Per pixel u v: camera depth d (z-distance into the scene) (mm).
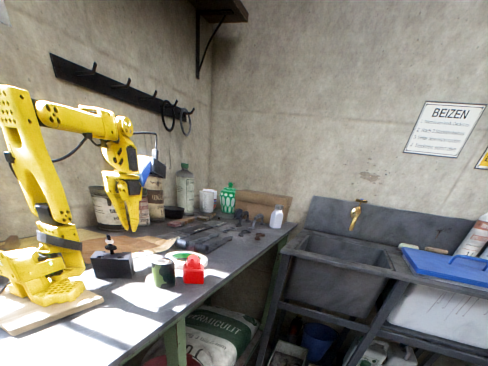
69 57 623
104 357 317
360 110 1017
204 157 1296
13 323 332
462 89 889
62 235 374
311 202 1252
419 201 1110
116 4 680
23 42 539
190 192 1093
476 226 1015
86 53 654
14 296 387
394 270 888
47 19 562
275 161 1232
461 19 809
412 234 1169
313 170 1194
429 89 917
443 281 837
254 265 1605
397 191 1120
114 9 679
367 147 1073
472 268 921
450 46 846
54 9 567
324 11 906
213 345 1257
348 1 873
